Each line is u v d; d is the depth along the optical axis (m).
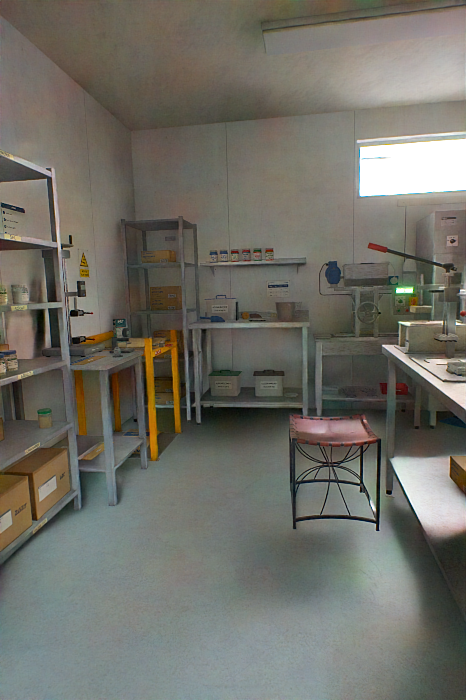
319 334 4.092
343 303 4.149
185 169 4.210
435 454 3.087
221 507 2.428
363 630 1.536
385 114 3.863
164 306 4.134
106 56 2.885
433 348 2.117
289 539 2.102
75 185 3.213
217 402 3.840
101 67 3.025
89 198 3.422
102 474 2.913
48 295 2.736
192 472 2.904
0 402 2.409
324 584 1.779
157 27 2.583
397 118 3.852
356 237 4.047
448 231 3.367
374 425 3.759
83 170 3.331
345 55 2.960
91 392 3.438
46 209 2.849
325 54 2.940
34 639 1.539
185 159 4.196
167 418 4.141
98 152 3.577
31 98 2.698
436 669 1.373
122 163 4.050
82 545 2.102
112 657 1.454
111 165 3.817
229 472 2.887
